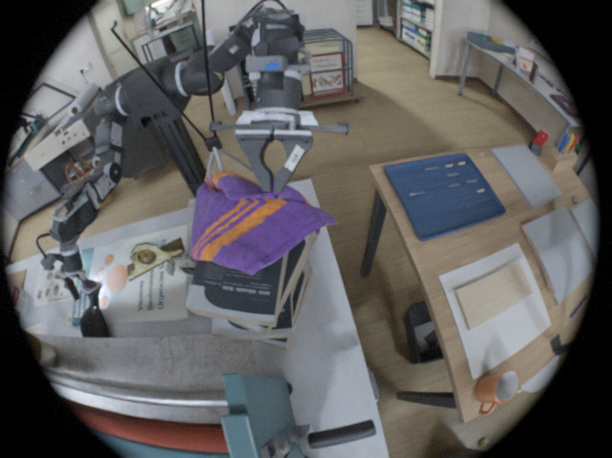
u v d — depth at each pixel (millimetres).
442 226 675
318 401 395
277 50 280
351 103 2428
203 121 2537
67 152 2199
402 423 960
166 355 347
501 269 559
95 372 319
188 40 3832
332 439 228
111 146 562
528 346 436
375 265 1487
